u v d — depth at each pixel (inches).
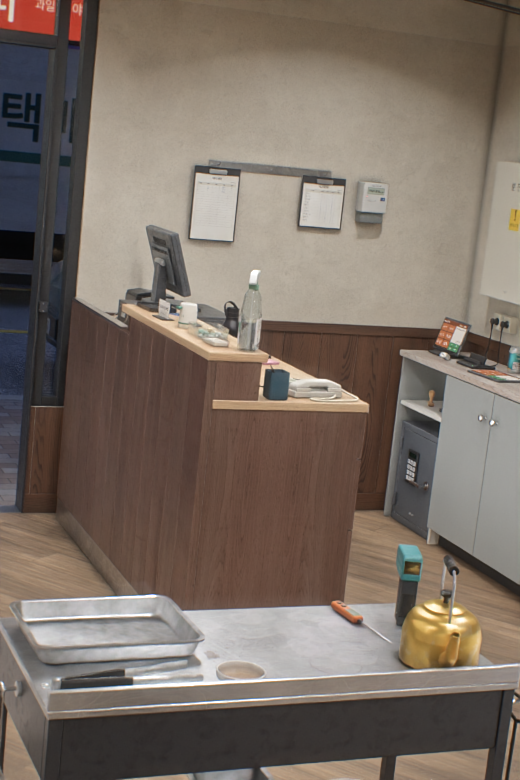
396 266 265.34
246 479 180.45
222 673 98.06
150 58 239.18
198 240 249.39
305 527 185.21
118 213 242.85
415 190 263.44
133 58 238.09
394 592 225.22
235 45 244.33
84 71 236.23
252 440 179.59
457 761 164.92
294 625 110.28
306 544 185.81
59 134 236.90
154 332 195.93
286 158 252.36
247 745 95.98
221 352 175.30
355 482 186.70
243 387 177.54
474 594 228.53
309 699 96.70
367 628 111.36
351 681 97.68
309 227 256.92
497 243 255.38
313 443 182.99
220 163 245.98
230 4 242.43
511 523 227.98
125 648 98.76
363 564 238.50
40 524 241.94
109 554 214.03
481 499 236.88
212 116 245.49
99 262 243.44
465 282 271.72
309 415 181.90
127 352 207.99
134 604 108.23
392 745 100.53
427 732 101.45
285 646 105.53
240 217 251.45
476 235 270.42
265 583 184.74
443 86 261.03
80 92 236.82
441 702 101.35
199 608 181.86
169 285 228.88
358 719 98.96
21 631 102.94
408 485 264.57
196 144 245.48
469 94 263.41
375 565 238.65
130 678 94.43
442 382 269.84
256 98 247.82
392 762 120.33
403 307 267.77
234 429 178.31
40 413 245.31
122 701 91.34
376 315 265.96
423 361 256.98
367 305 264.79
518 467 226.51
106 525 215.98
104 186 240.91
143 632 105.12
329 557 187.56
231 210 249.56
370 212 257.87
